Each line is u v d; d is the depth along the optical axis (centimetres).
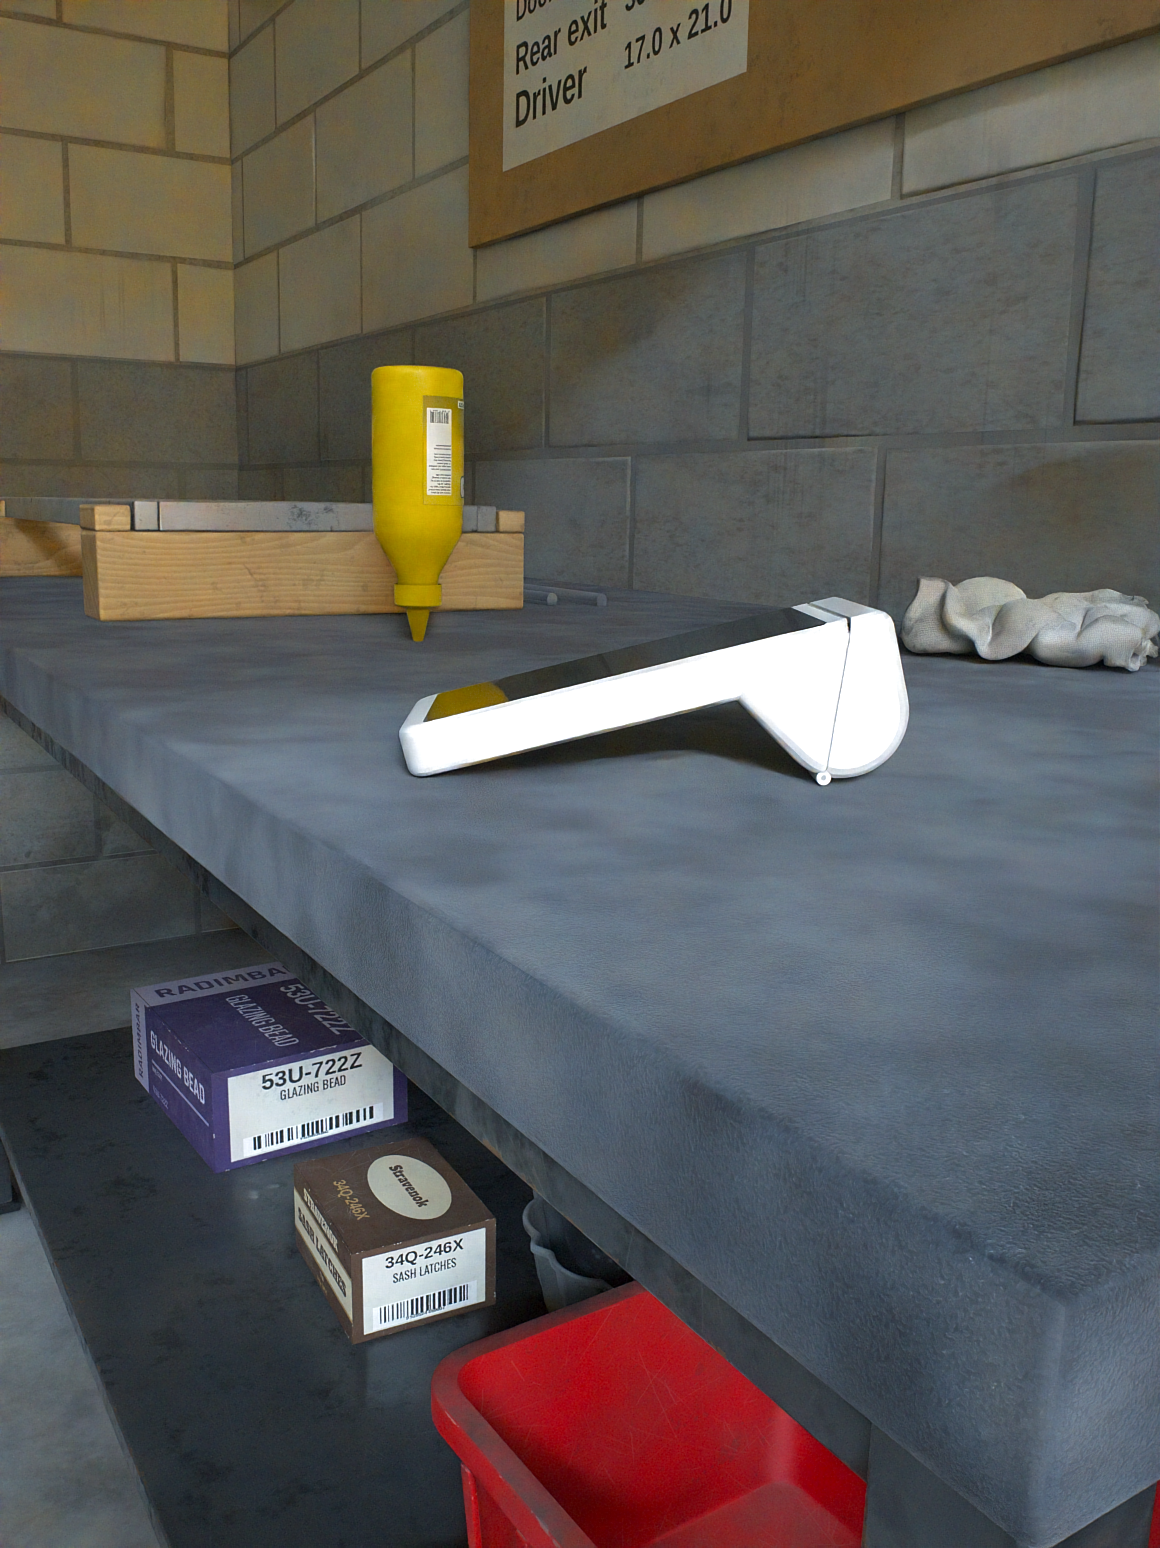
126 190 254.4
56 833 269.6
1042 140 101.5
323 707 62.0
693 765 50.0
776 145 124.5
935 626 86.6
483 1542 81.0
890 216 115.9
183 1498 96.9
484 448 183.5
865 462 121.2
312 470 240.4
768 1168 21.2
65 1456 130.9
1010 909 32.6
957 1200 18.7
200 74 257.7
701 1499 95.5
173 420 267.2
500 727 45.4
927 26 107.5
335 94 217.3
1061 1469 16.9
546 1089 27.3
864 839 39.3
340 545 110.6
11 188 243.6
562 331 163.7
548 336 166.8
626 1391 90.5
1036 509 105.4
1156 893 34.2
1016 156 103.7
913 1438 18.8
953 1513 23.8
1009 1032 24.9
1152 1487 24.3
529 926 30.6
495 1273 121.4
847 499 123.6
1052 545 104.4
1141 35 92.3
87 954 276.3
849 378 122.0
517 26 162.1
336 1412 106.8
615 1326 89.4
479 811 41.8
